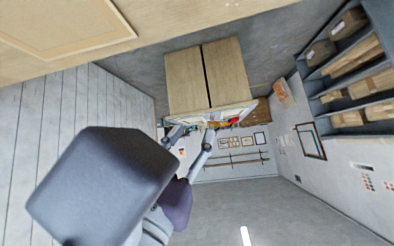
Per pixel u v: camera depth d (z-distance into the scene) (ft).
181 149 16.311
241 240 5.944
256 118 13.229
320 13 4.515
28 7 0.791
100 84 5.422
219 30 4.609
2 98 2.861
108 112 5.575
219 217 7.962
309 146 8.171
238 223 7.150
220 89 4.658
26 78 1.472
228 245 5.771
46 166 3.369
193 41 4.932
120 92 6.499
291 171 11.048
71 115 4.149
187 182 0.337
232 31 4.733
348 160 5.733
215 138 15.785
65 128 3.927
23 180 2.953
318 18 4.713
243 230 6.307
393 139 3.777
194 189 13.490
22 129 3.071
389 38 3.260
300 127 8.748
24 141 3.069
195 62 5.020
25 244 2.826
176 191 0.311
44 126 3.465
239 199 9.895
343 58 4.412
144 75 6.682
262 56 6.527
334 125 5.670
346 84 4.665
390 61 3.210
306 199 8.551
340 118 5.316
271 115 13.158
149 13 0.966
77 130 4.246
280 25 4.778
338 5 4.308
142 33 1.122
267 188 11.134
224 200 10.087
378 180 4.713
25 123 3.135
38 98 3.444
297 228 6.173
